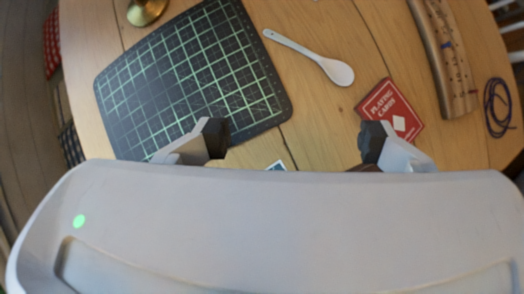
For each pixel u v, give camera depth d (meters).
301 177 0.063
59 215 0.050
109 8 0.276
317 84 0.271
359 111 0.256
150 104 0.289
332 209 0.052
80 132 0.310
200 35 0.271
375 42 0.258
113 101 0.293
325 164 0.283
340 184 0.059
